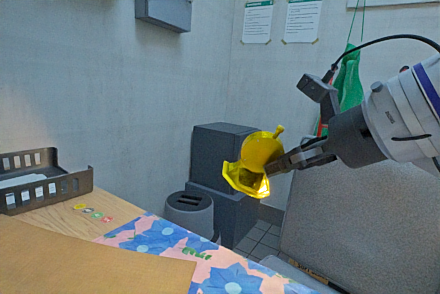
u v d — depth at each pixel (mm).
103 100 1010
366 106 254
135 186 1263
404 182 567
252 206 1676
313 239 732
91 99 963
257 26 1660
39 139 829
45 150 687
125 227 451
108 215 487
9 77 723
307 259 751
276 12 1579
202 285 334
